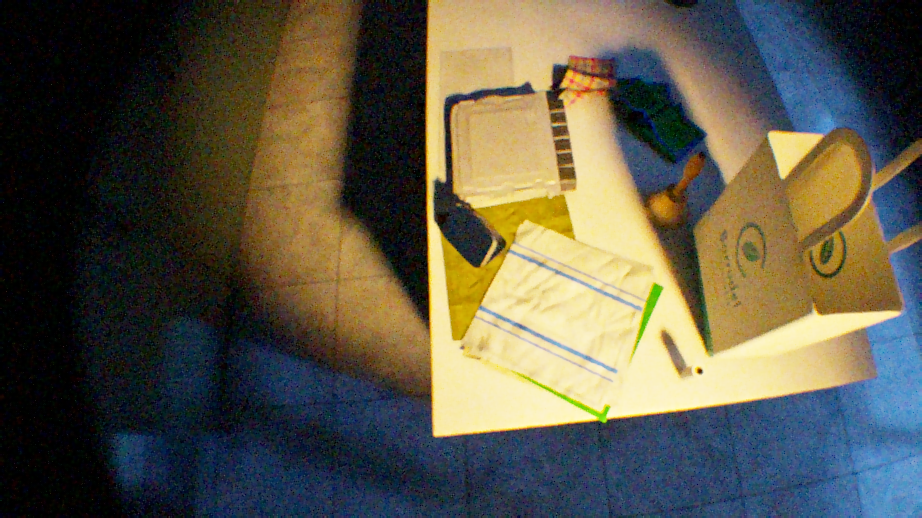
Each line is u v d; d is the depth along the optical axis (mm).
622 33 870
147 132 1123
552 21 880
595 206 732
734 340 561
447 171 752
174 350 1217
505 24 876
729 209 566
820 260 531
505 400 626
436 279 687
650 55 849
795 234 420
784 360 647
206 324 1387
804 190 559
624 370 638
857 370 641
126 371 1007
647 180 749
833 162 494
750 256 515
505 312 664
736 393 631
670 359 647
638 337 656
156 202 1174
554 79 824
